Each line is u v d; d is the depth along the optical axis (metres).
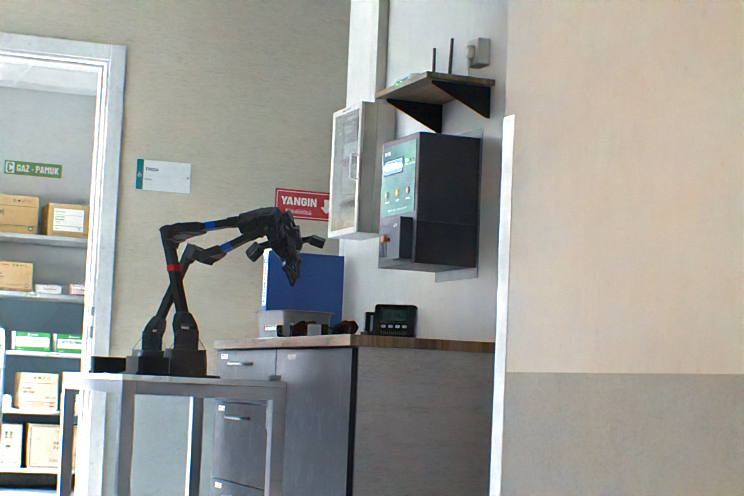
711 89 2.412
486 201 4.517
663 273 2.507
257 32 6.877
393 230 4.526
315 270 5.475
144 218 6.635
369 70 5.470
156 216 6.656
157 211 6.659
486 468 4.320
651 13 2.594
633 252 2.598
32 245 10.619
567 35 2.866
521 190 2.998
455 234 4.526
